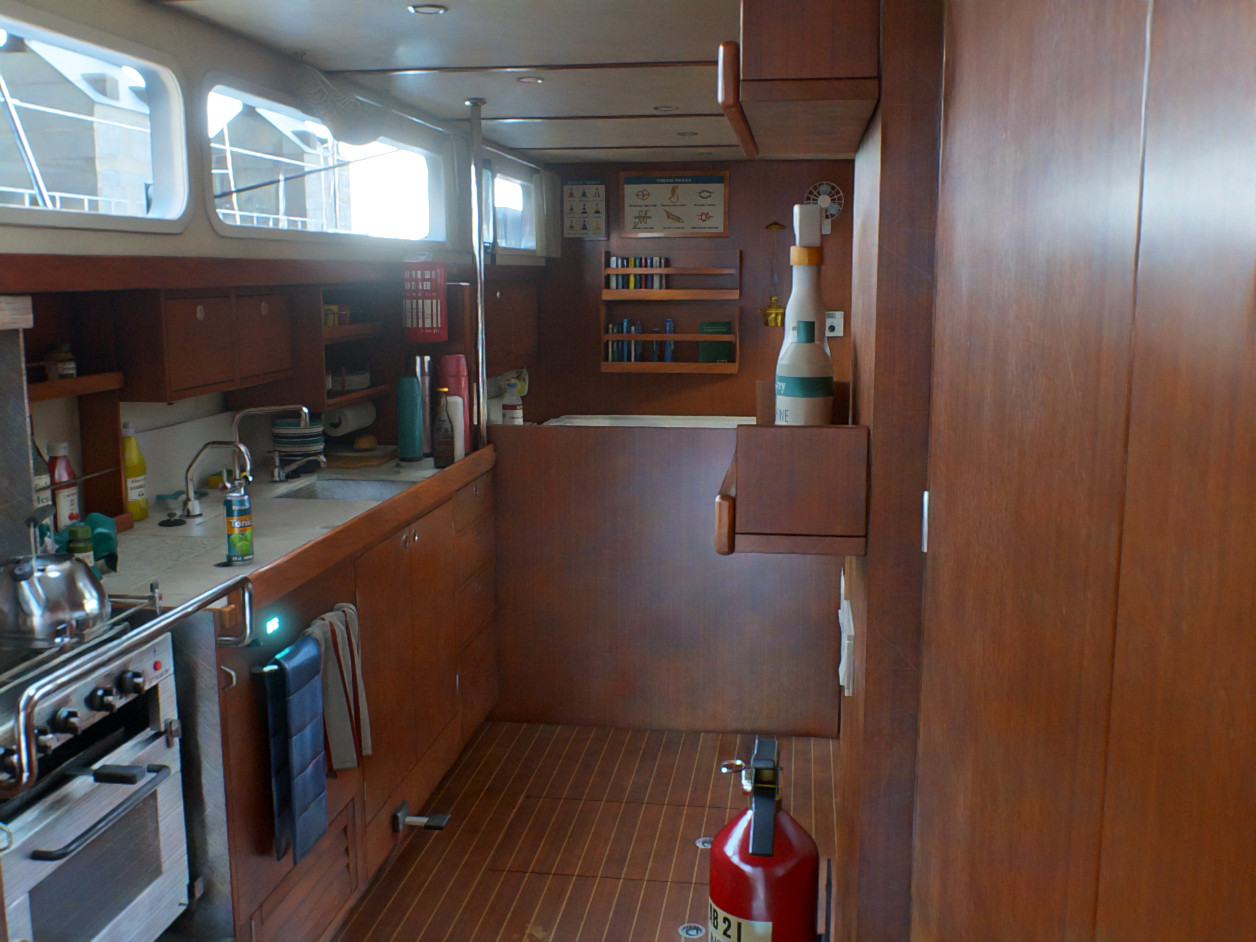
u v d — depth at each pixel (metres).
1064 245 0.434
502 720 4.001
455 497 3.439
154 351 2.629
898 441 0.900
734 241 5.762
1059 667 0.428
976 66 0.669
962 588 0.688
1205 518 0.277
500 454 3.859
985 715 0.594
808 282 1.212
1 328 1.920
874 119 0.951
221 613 2.049
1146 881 0.316
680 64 3.026
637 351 5.732
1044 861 0.445
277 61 2.868
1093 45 0.394
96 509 2.692
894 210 0.874
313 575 2.402
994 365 0.589
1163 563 0.308
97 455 2.671
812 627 3.809
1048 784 0.442
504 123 4.271
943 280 0.812
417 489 3.047
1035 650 0.472
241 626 2.126
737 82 0.896
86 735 1.945
